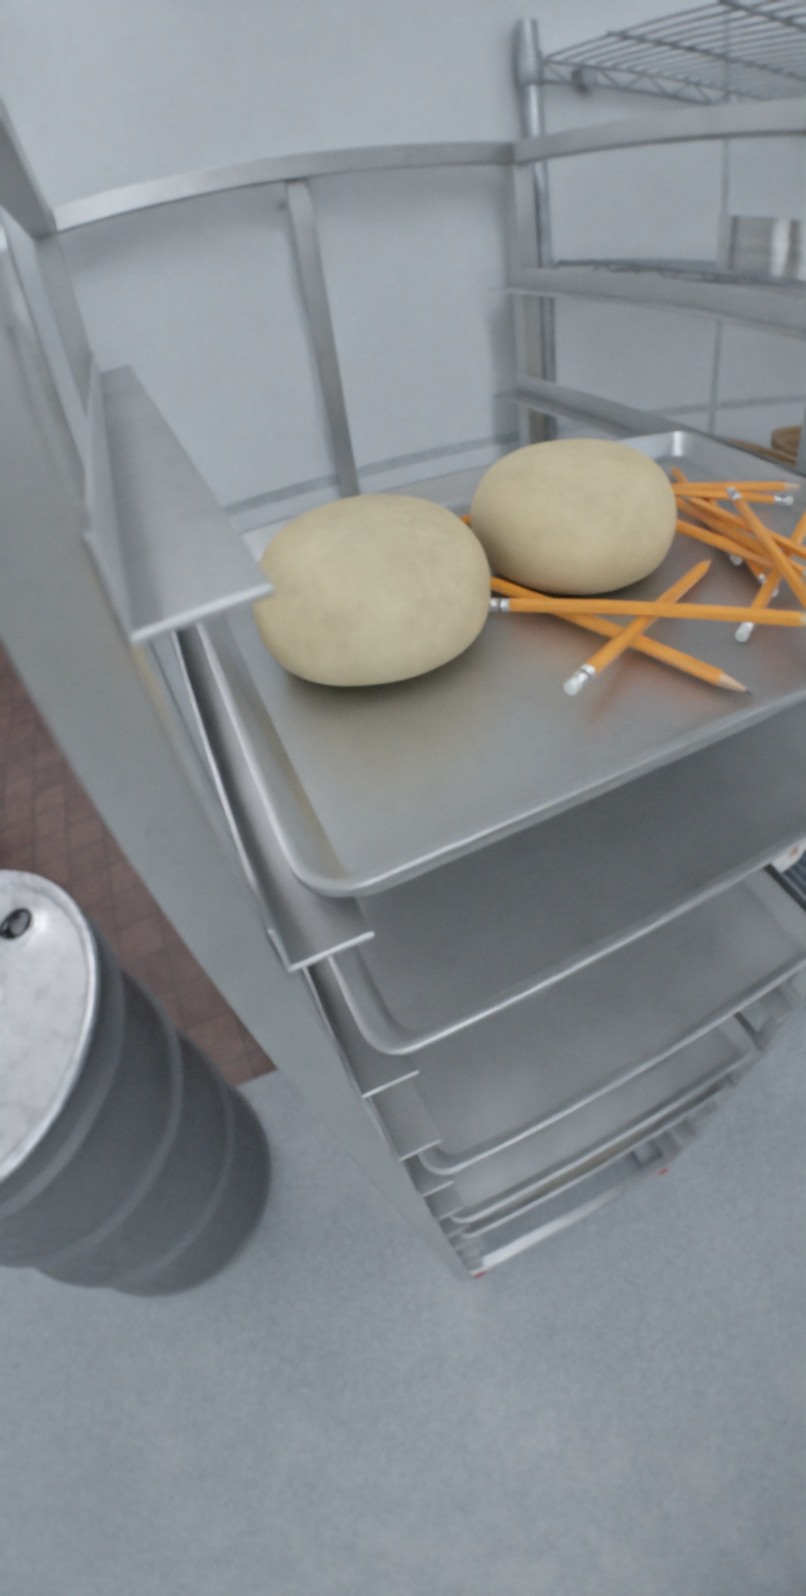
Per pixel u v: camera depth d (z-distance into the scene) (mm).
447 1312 1231
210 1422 1078
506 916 393
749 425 980
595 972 654
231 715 292
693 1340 1118
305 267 569
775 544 338
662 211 677
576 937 377
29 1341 1186
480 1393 1103
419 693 326
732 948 651
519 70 485
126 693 139
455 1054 612
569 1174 873
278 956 223
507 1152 786
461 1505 940
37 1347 1177
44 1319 1227
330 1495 967
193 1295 1281
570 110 550
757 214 714
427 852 226
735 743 472
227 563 149
